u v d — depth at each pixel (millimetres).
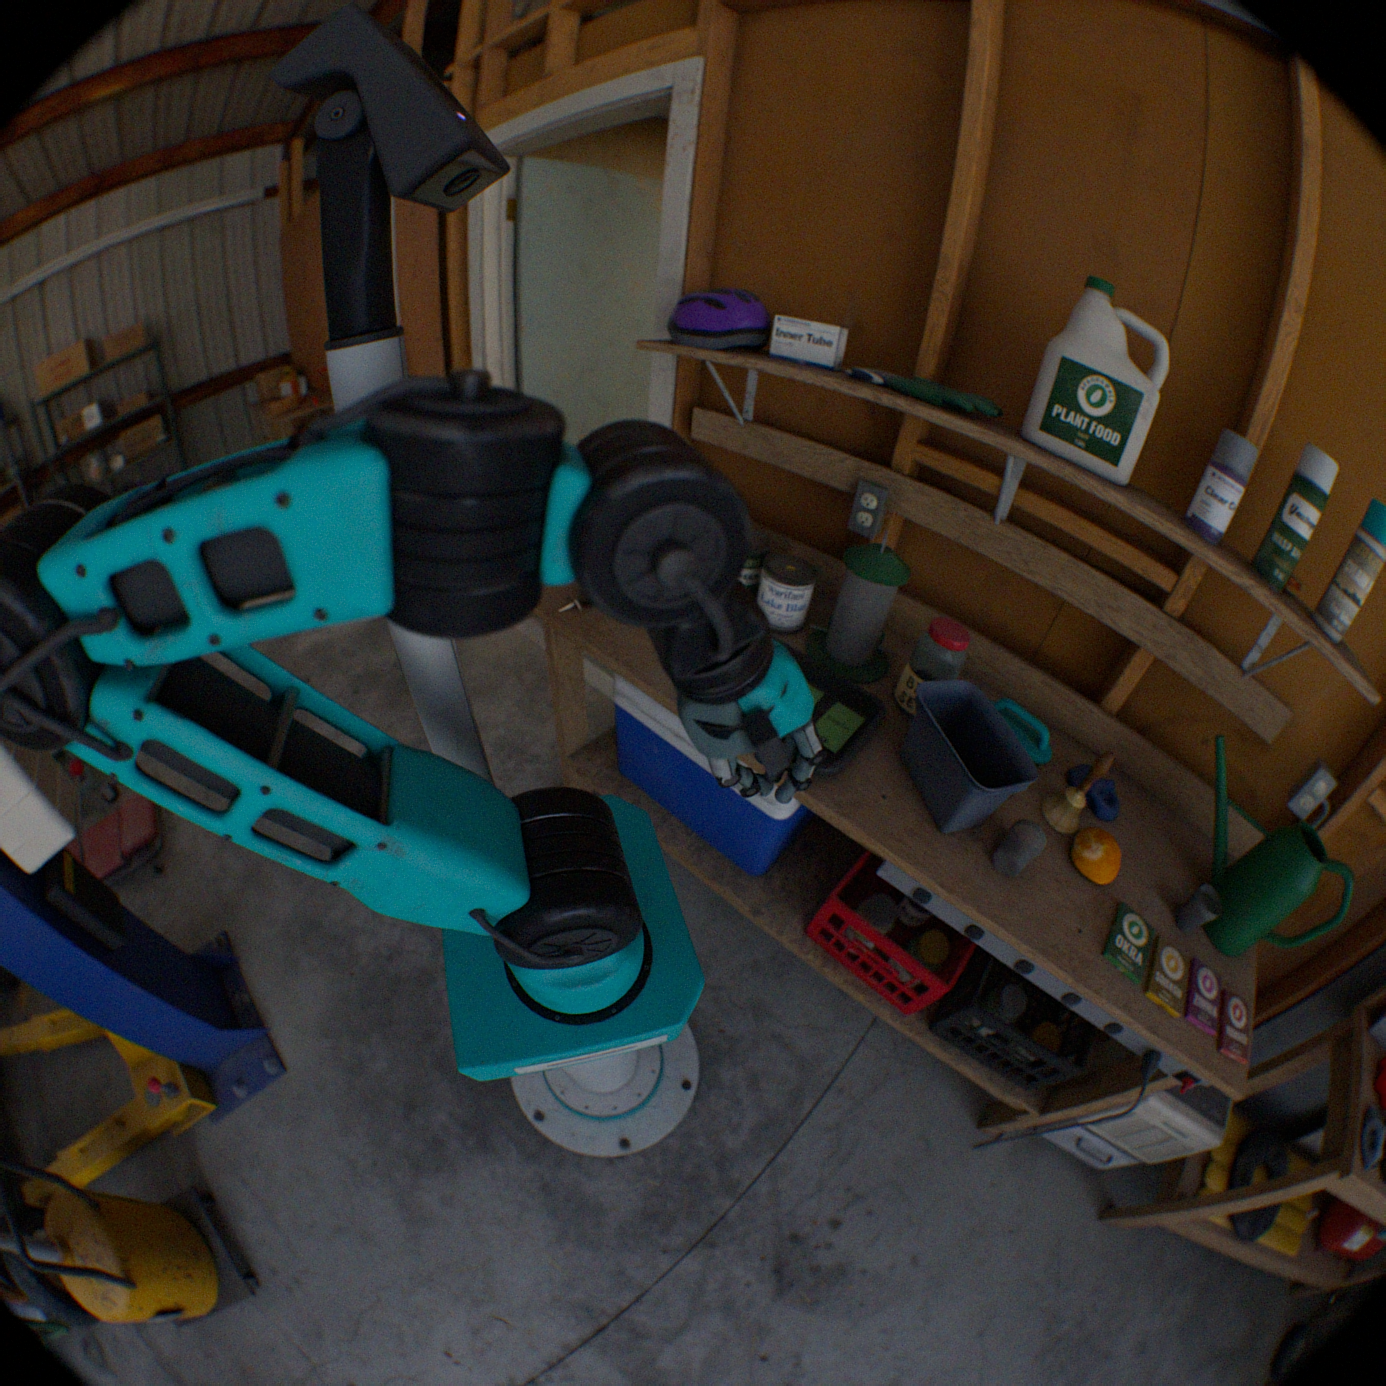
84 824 1275
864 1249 805
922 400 681
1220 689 623
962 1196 881
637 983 500
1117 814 743
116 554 107
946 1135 1015
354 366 227
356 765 260
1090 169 381
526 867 344
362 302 205
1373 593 354
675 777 1261
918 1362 530
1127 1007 504
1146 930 578
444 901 292
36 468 1778
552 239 1382
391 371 244
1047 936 595
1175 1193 557
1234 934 515
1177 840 717
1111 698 819
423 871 265
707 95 624
